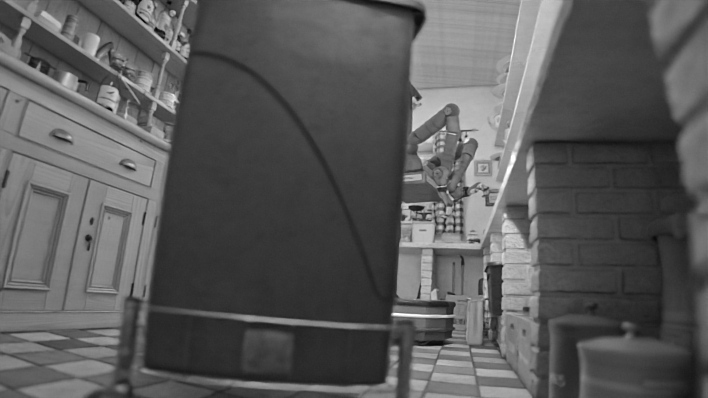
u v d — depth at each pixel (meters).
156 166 1.854
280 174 0.644
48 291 1.291
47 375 0.770
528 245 1.714
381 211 0.662
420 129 2.205
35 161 1.248
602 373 0.545
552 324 0.800
